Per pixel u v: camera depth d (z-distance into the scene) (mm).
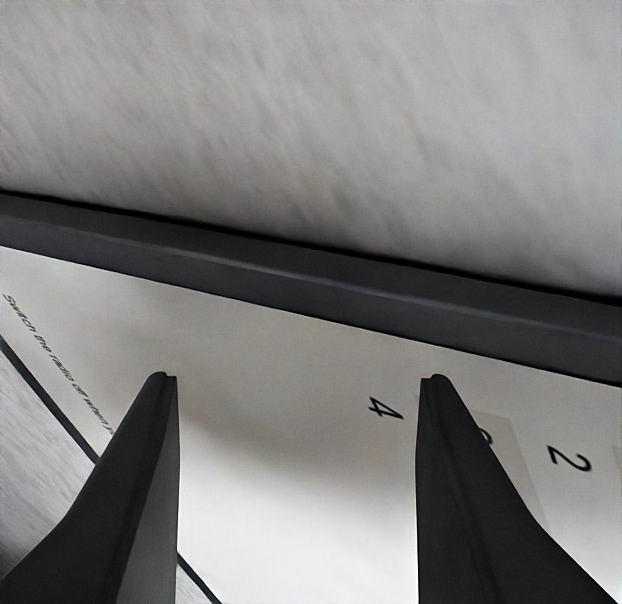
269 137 141
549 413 141
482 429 154
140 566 100
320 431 184
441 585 108
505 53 108
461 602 99
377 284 143
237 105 139
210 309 171
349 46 120
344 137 132
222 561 278
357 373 161
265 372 178
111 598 89
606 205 117
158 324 186
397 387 158
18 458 343
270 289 157
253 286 159
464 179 126
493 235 131
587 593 89
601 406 133
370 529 206
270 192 150
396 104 123
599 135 109
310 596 260
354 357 158
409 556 206
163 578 113
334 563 232
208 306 170
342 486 197
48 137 172
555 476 153
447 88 116
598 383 130
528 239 128
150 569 105
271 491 219
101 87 153
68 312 204
